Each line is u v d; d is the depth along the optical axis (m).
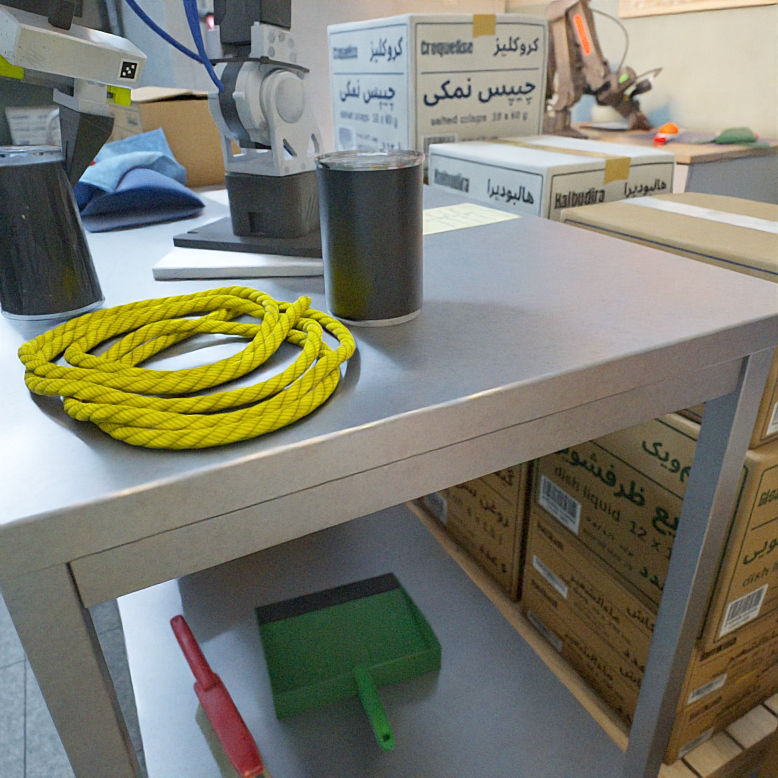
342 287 0.452
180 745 0.849
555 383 0.389
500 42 1.137
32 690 1.186
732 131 2.062
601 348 0.417
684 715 0.874
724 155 1.966
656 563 0.835
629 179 0.933
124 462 0.311
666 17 2.477
